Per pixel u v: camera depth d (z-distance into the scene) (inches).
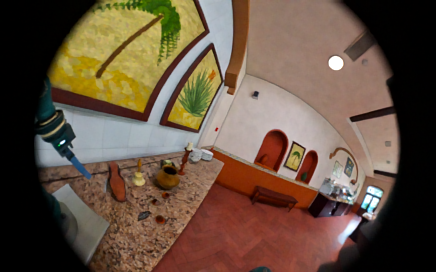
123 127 13.31
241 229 38.43
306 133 76.33
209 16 11.07
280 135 91.31
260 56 55.74
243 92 92.20
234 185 90.85
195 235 26.73
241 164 90.47
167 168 18.63
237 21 19.38
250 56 61.28
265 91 87.44
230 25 21.75
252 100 90.19
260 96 88.54
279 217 54.17
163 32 7.58
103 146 8.44
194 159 38.70
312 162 79.29
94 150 5.99
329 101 42.96
